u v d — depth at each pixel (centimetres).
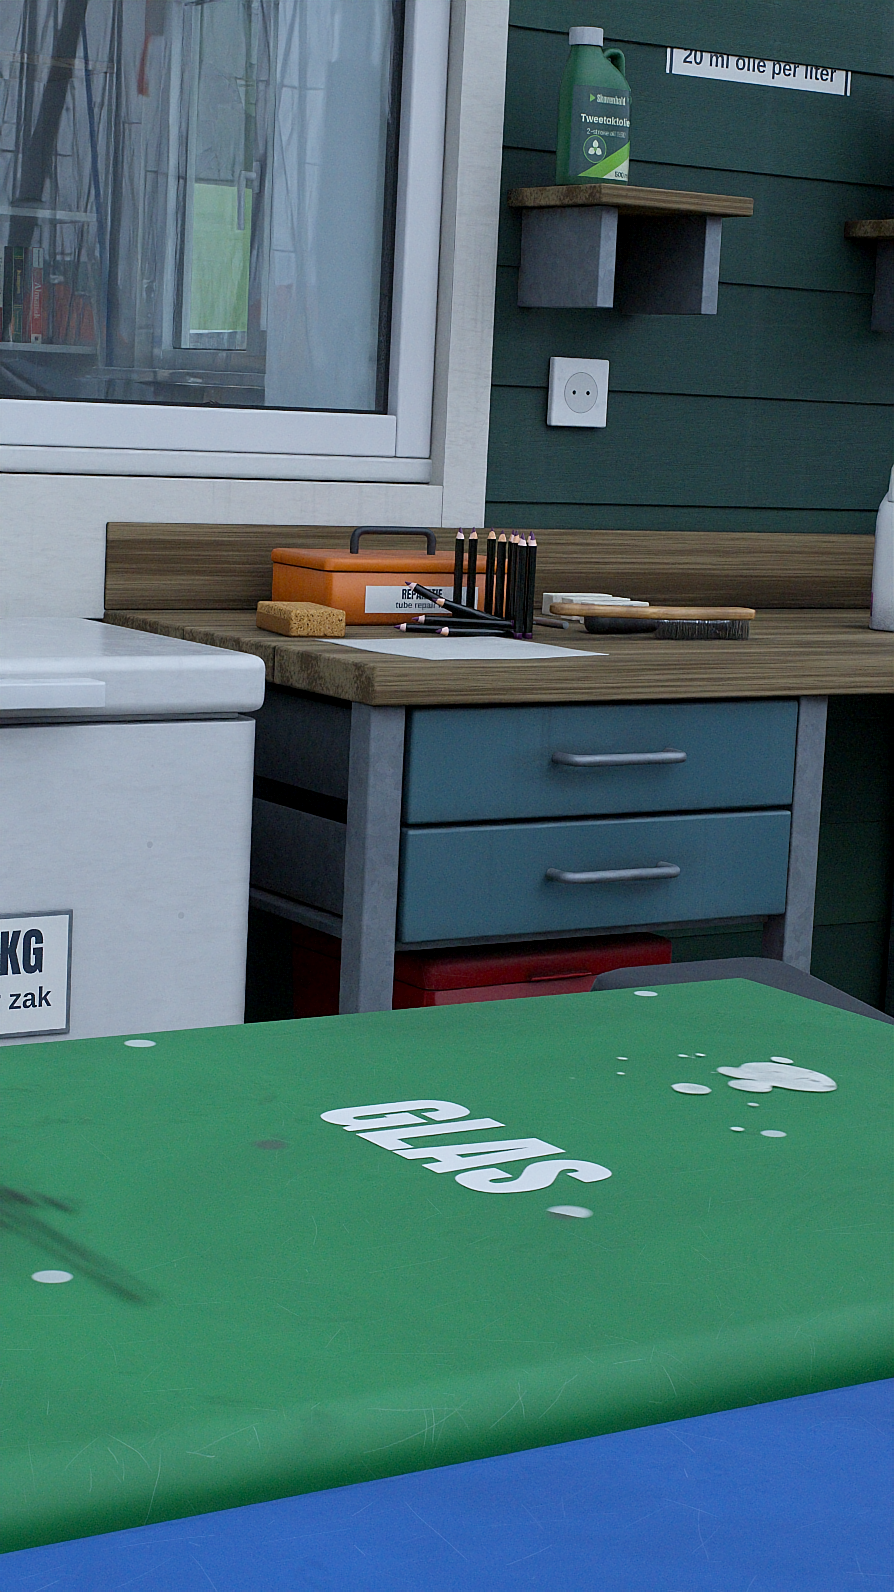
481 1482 51.3
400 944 285.1
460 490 345.8
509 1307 61.1
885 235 366.4
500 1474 51.7
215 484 327.4
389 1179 70.6
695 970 137.0
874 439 381.0
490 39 339.0
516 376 348.0
